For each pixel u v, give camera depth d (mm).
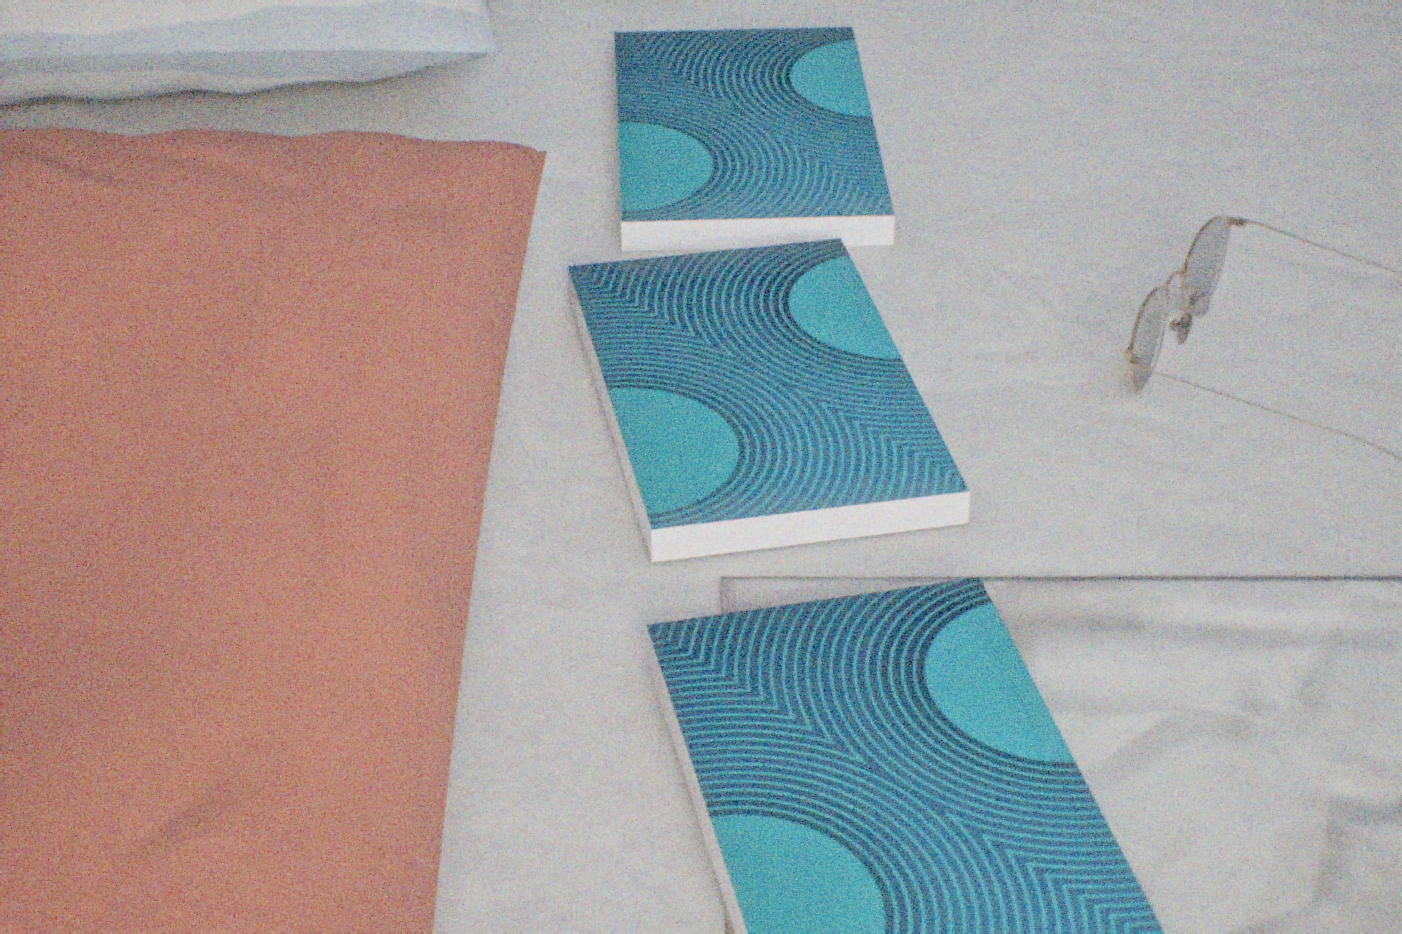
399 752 736
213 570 770
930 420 1000
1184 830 824
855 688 859
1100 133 1237
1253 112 1257
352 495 811
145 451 840
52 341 894
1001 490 989
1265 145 1227
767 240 1143
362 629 760
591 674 896
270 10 1192
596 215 1171
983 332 1084
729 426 996
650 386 1020
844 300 1077
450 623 809
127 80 1208
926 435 991
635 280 1090
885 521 959
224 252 932
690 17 1350
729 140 1199
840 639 881
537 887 807
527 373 1058
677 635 884
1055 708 874
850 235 1143
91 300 911
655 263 1103
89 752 690
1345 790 839
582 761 857
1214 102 1265
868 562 949
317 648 745
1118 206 1177
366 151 1027
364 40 1196
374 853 697
